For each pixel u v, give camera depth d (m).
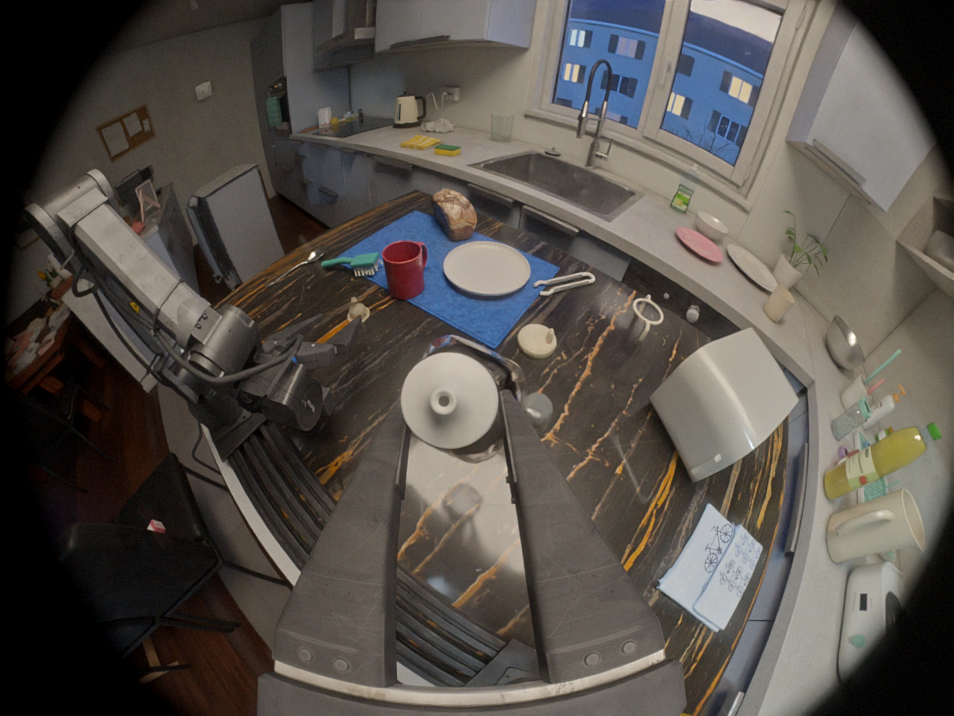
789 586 0.212
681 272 0.697
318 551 0.072
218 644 0.399
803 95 0.336
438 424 0.096
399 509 0.101
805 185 0.569
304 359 0.340
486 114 1.361
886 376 0.424
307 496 0.331
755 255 0.917
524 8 0.723
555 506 0.095
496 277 0.673
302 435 0.414
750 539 0.313
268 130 1.936
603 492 0.406
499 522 0.372
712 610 0.244
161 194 1.234
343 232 0.781
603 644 0.051
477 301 0.631
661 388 0.448
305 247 0.729
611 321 0.639
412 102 1.360
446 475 0.409
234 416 0.359
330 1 0.816
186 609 0.435
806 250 0.707
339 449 0.411
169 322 0.157
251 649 0.460
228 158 1.987
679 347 0.612
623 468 0.432
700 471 0.368
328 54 1.202
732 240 0.948
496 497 0.395
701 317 0.736
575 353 0.573
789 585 0.214
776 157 0.608
